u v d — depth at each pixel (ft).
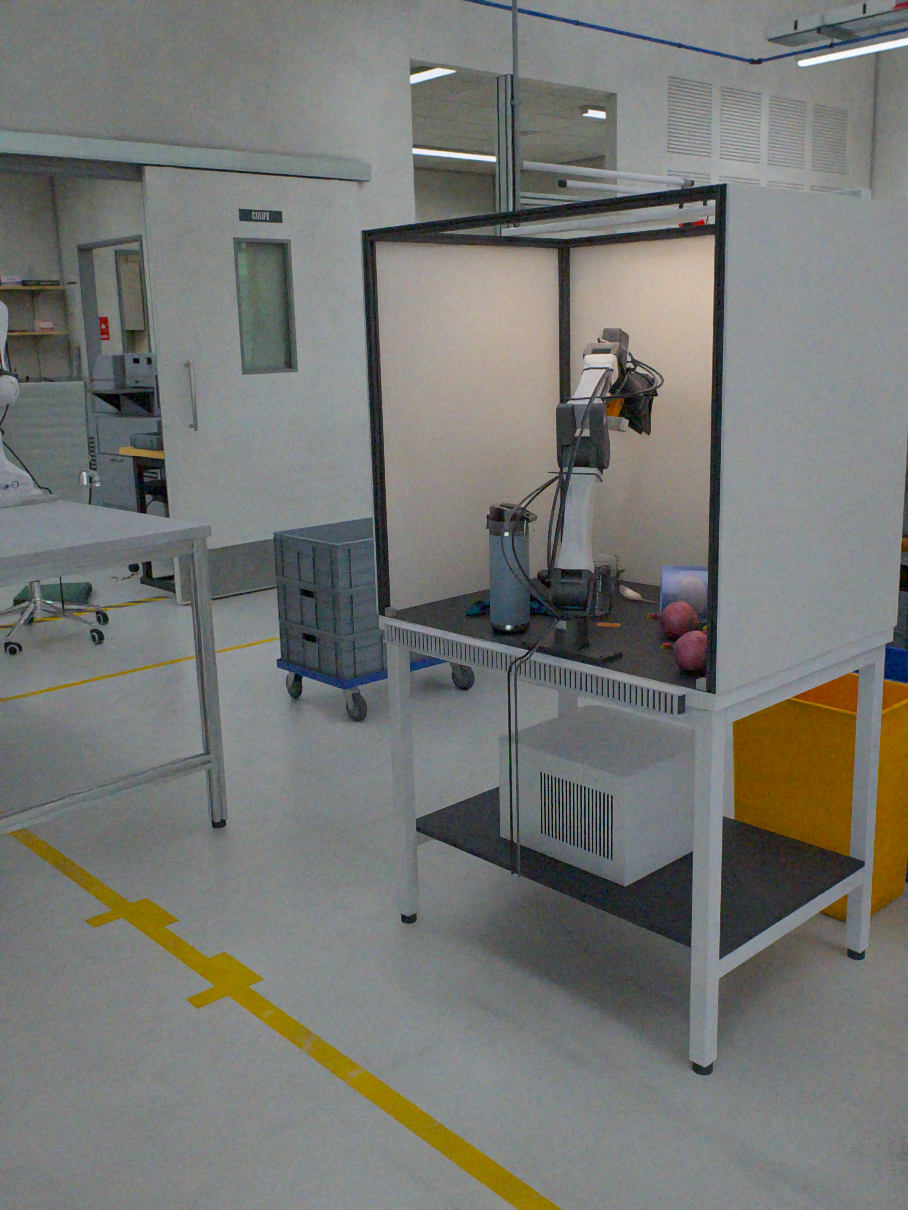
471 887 9.423
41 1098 6.935
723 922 7.223
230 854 10.154
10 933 8.896
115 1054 7.345
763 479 6.351
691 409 8.556
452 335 8.502
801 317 6.377
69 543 9.405
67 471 18.026
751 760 9.036
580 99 29.074
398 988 7.997
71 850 10.325
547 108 30.142
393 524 8.379
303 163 19.921
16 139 16.731
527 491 9.278
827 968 8.086
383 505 8.212
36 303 32.162
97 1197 6.116
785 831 8.930
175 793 11.559
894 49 31.059
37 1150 6.487
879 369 7.041
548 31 23.482
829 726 8.456
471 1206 5.979
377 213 21.370
